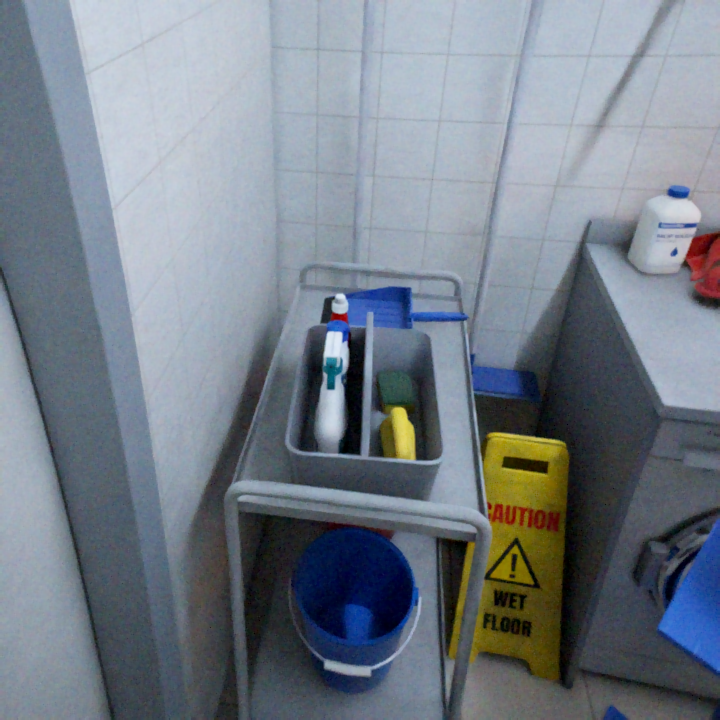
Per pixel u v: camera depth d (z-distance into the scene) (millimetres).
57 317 723
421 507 975
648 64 1449
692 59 1436
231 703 1588
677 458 1279
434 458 1077
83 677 1027
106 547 928
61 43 606
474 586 1041
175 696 1176
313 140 1628
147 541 943
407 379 1292
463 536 1020
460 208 1671
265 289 1680
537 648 1633
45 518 850
